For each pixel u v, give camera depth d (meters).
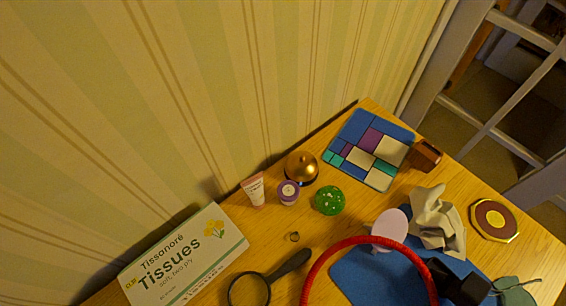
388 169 0.655
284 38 0.438
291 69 0.505
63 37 0.245
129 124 0.354
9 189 0.302
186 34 0.324
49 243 0.394
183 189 0.530
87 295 0.551
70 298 0.519
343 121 0.741
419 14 0.706
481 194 0.617
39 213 0.350
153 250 0.510
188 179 0.520
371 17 0.565
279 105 0.558
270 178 0.654
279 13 0.397
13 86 0.243
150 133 0.387
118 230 0.481
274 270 0.543
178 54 0.334
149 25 0.289
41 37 0.234
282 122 0.611
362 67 0.692
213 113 0.446
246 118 0.514
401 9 0.626
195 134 0.450
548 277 0.517
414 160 0.619
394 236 0.514
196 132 0.449
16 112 0.258
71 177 0.347
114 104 0.322
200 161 0.507
